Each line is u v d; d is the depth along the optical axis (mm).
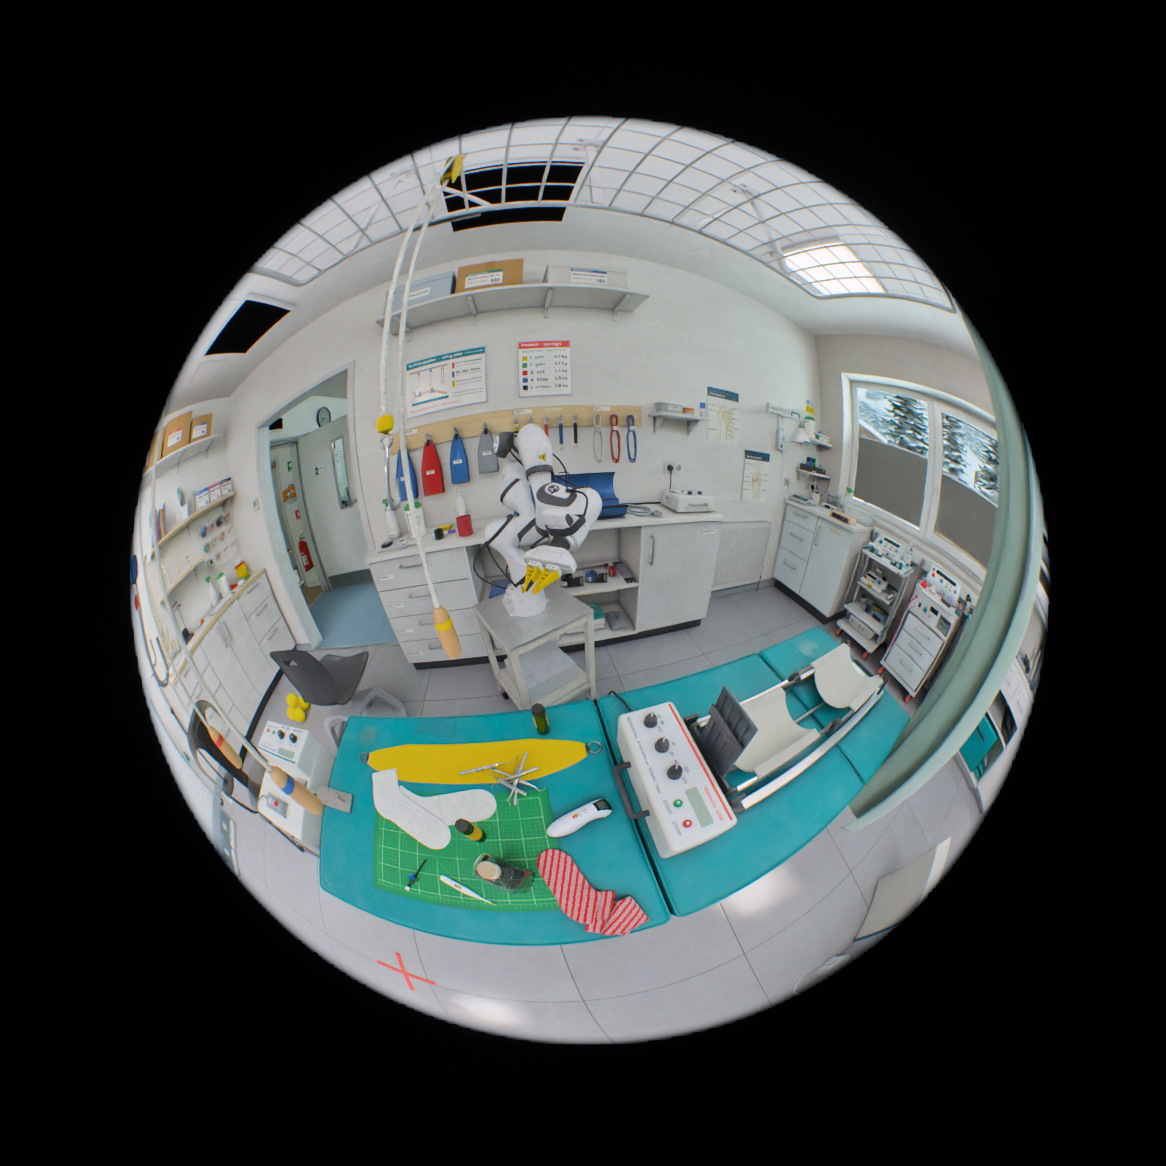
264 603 1188
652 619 1837
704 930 334
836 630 1728
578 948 325
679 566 1696
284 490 1999
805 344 1411
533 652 1401
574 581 1655
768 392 1630
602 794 504
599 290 941
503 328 1144
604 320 1234
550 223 571
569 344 1278
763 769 417
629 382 1470
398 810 390
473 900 242
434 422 1307
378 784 437
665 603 1801
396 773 485
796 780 435
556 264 794
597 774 551
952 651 589
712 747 465
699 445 1754
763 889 429
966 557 570
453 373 1205
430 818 397
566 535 684
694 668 1669
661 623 1873
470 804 455
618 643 1928
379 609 2329
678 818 348
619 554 1985
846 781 364
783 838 313
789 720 554
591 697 1409
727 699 421
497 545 1000
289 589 1418
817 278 483
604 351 1344
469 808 445
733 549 2101
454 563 1368
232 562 914
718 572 2173
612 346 1334
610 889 297
